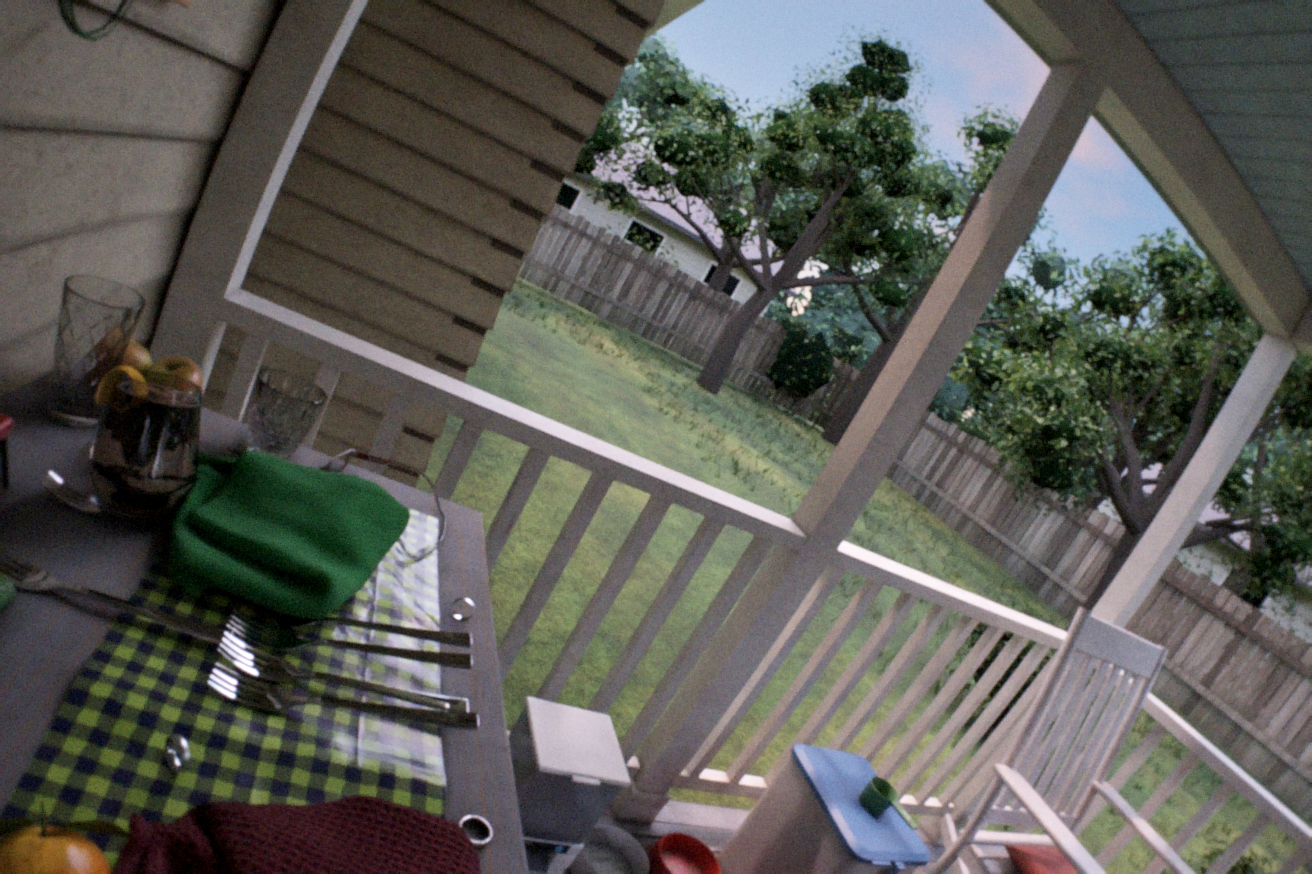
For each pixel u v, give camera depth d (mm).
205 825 314
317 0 875
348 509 627
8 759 289
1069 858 1288
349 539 604
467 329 1817
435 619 638
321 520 598
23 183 477
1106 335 6065
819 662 1711
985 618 1800
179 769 350
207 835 307
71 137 529
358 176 1592
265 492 591
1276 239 1601
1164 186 1510
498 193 1705
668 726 1677
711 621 1557
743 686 1630
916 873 2035
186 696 402
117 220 690
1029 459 5438
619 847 1571
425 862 339
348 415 1812
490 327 1832
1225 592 6695
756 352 13833
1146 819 1698
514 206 1727
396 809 365
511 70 1588
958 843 1591
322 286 1662
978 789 2196
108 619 417
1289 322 1751
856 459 1464
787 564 1532
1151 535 2012
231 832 300
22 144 456
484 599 720
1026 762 1610
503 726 554
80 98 500
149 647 418
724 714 1733
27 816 271
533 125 1657
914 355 1420
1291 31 943
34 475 488
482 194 1693
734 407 10736
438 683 560
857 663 1775
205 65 748
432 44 1509
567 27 1585
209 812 314
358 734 461
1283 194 1408
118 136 621
